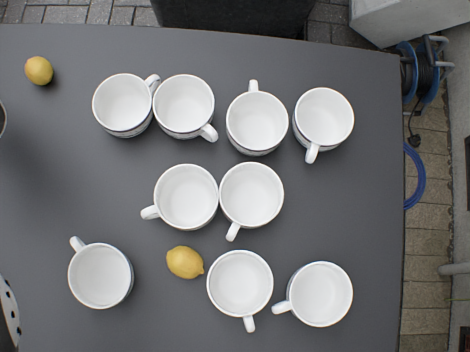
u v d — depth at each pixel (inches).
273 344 31.73
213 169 34.37
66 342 31.07
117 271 32.18
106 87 33.14
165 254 32.85
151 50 36.34
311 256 33.24
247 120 35.05
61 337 31.13
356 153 35.11
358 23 65.16
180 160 34.42
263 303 29.68
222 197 33.05
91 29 36.61
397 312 32.51
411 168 67.02
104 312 31.72
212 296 30.97
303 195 34.21
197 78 32.67
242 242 33.27
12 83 35.30
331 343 31.87
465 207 62.23
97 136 34.57
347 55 36.98
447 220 65.51
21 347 30.77
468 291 58.28
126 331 31.50
